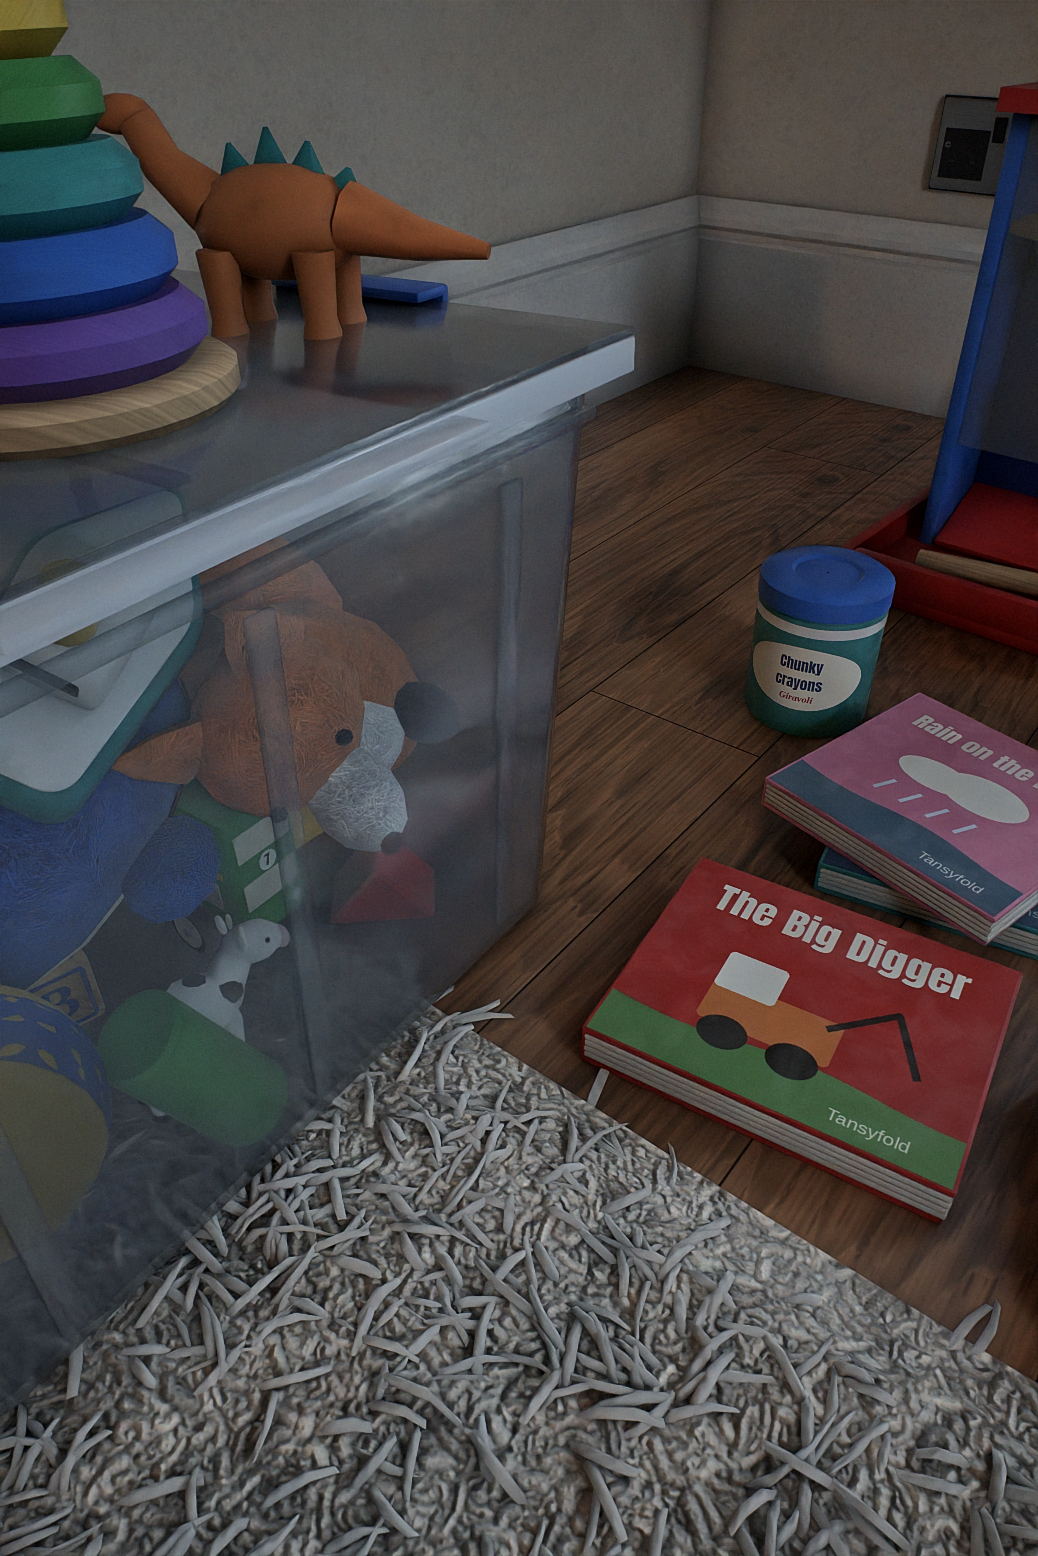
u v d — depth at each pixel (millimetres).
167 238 338
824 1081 477
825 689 707
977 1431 376
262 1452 373
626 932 586
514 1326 408
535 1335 404
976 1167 468
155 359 333
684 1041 496
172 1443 375
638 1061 495
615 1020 506
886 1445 371
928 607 857
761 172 1273
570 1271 426
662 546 977
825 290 1271
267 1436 377
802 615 682
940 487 911
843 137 1199
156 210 787
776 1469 365
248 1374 394
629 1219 442
